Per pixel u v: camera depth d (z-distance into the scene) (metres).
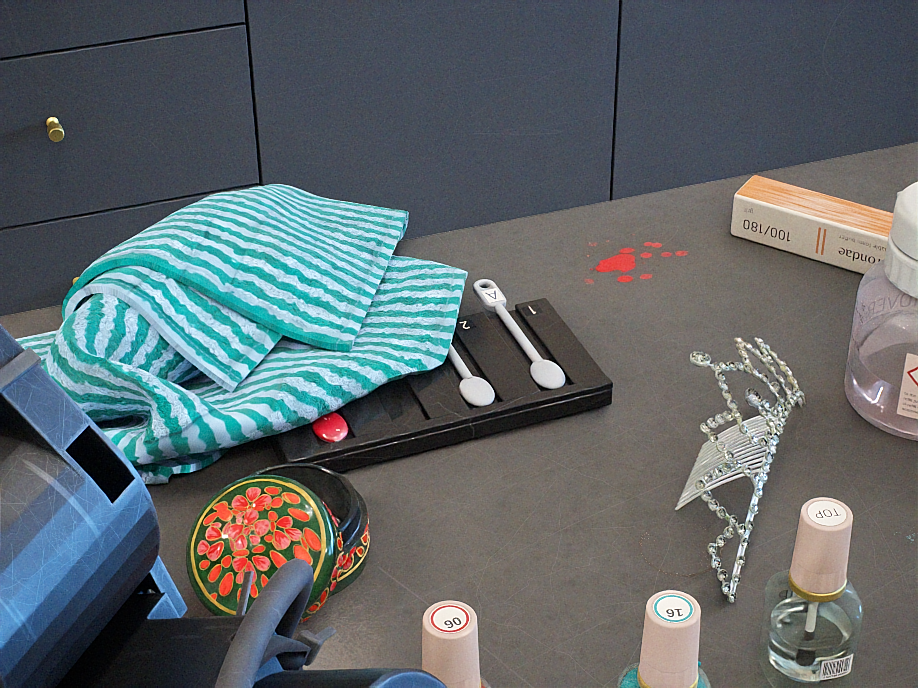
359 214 0.883
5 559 0.361
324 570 0.652
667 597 0.571
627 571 0.691
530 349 0.790
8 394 0.379
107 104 1.791
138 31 1.758
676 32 1.974
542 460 0.749
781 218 0.873
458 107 1.932
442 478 0.739
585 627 0.666
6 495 0.370
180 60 1.791
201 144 1.852
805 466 0.744
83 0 1.722
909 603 0.675
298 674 0.385
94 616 0.383
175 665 0.387
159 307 0.752
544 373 0.774
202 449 0.714
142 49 1.770
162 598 0.416
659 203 0.924
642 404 0.780
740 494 0.729
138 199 1.863
